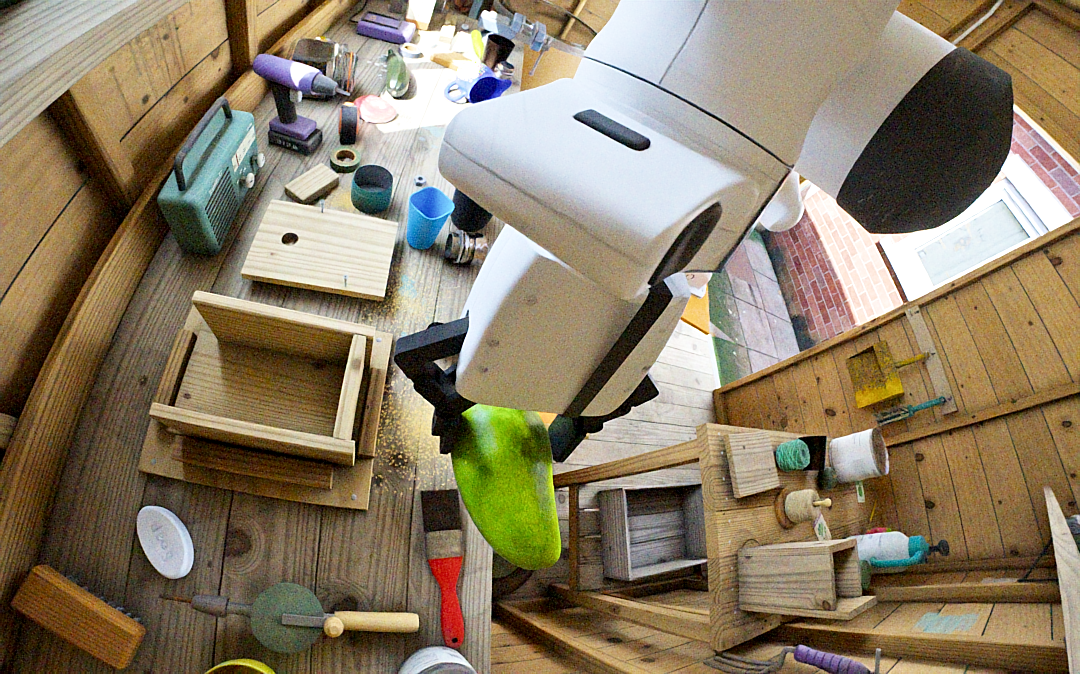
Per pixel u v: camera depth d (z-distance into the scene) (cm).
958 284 101.9
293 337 41.4
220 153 41.4
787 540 82.2
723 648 62.3
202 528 35.2
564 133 8.2
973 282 98.8
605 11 176.5
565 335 16.5
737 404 204.2
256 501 39.6
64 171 26.8
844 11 6.3
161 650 27.3
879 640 51.1
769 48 7.5
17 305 24.6
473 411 24.9
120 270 36.1
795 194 63.5
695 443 87.9
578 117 8.8
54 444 27.4
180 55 38.9
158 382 38.4
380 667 37.8
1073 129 65.7
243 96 54.1
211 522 36.0
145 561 30.3
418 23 93.1
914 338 119.7
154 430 35.4
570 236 7.7
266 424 41.6
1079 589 12.3
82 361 31.4
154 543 30.2
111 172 31.3
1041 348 76.1
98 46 11.9
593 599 108.1
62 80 10.8
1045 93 71.7
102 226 35.7
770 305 300.9
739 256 307.1
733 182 9.0
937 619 56.4
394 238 59.1
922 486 106.1
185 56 40.0
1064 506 62.9
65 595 22.2
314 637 33.4
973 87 8.5
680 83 8.6
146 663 25.9
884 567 75.9
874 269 240.0
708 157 9.3
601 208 7.2
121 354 36.8
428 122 79.0
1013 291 85.5
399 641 40.3
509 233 15.5
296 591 34.5
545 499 22.8
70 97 22.1
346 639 37.7
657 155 8.6
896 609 70.2
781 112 8.6
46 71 9.8
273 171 57.3
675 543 140.2
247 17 46.1
